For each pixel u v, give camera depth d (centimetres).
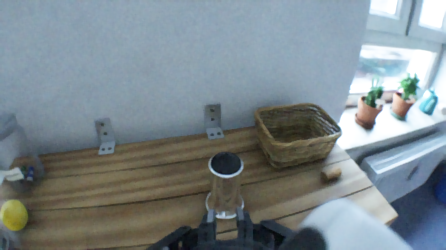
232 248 11.6
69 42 39.6
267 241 19.3
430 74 112.8
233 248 11.6
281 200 42.9
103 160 50.0
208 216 22.5
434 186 135.8
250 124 64.7
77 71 43.5
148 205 41.0
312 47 55.5
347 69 62.6
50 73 41.6
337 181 46.5
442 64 106.4
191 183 46.0
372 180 83.5
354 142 83.4
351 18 53.0
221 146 55.7
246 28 48.7
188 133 61.0
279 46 53.2
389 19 79.5
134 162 50.1
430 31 89.3
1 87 38.5
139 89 50.3
